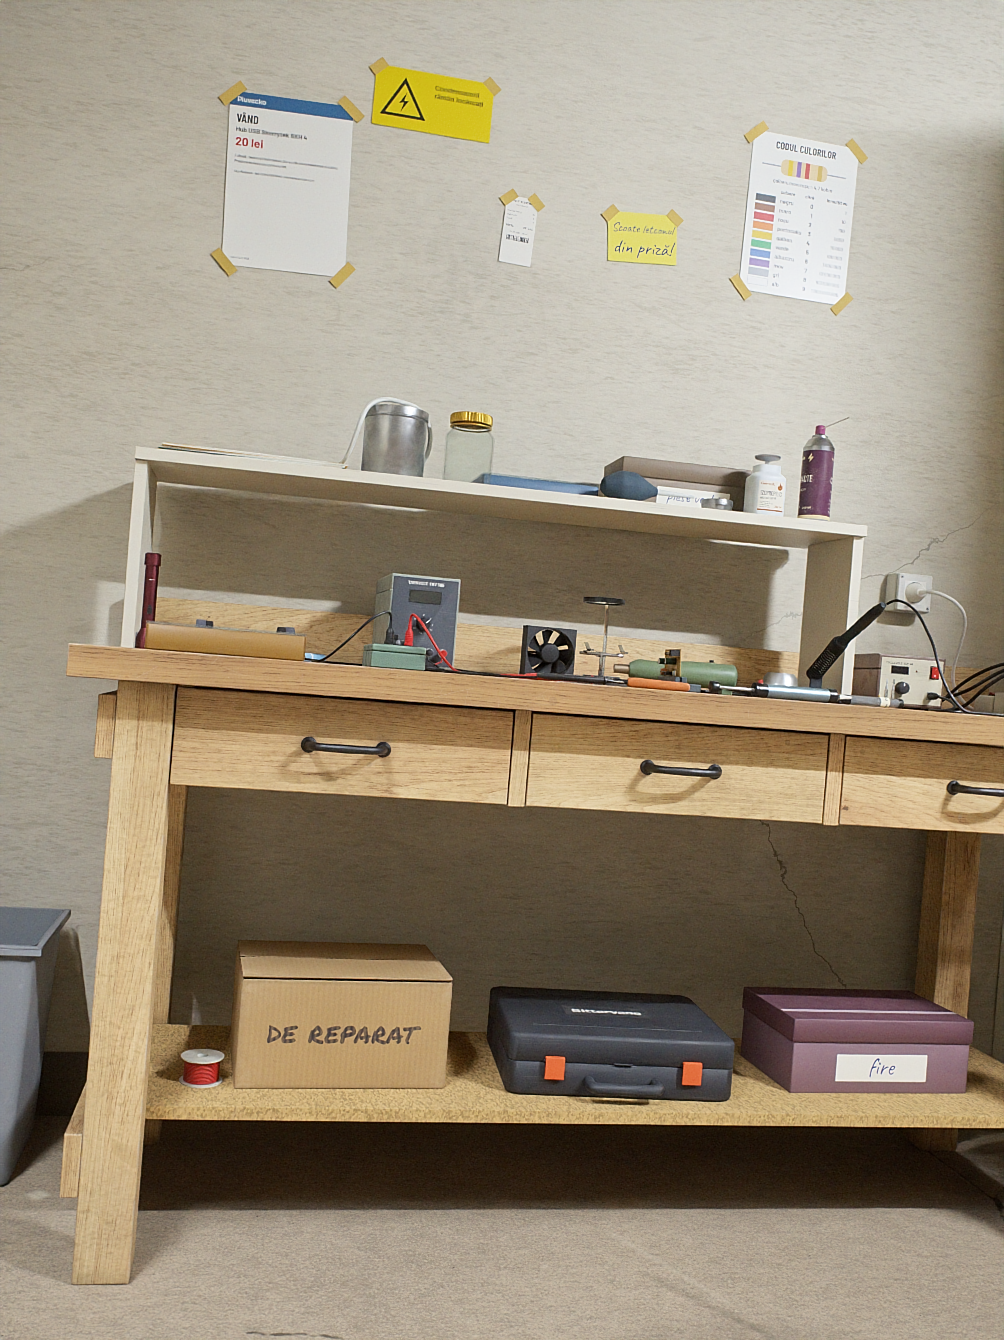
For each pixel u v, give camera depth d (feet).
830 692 5.646
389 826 7.160
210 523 6.942
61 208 6.765
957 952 7.377
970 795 5.769
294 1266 5.351
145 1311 4.892
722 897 7.547
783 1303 5.366
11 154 6.713
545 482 6.726
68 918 6.635
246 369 6.964
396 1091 5.753
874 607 6.194
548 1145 6.981
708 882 7.528
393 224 7.103
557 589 7.320
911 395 7.720
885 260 7.671
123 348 6.839
